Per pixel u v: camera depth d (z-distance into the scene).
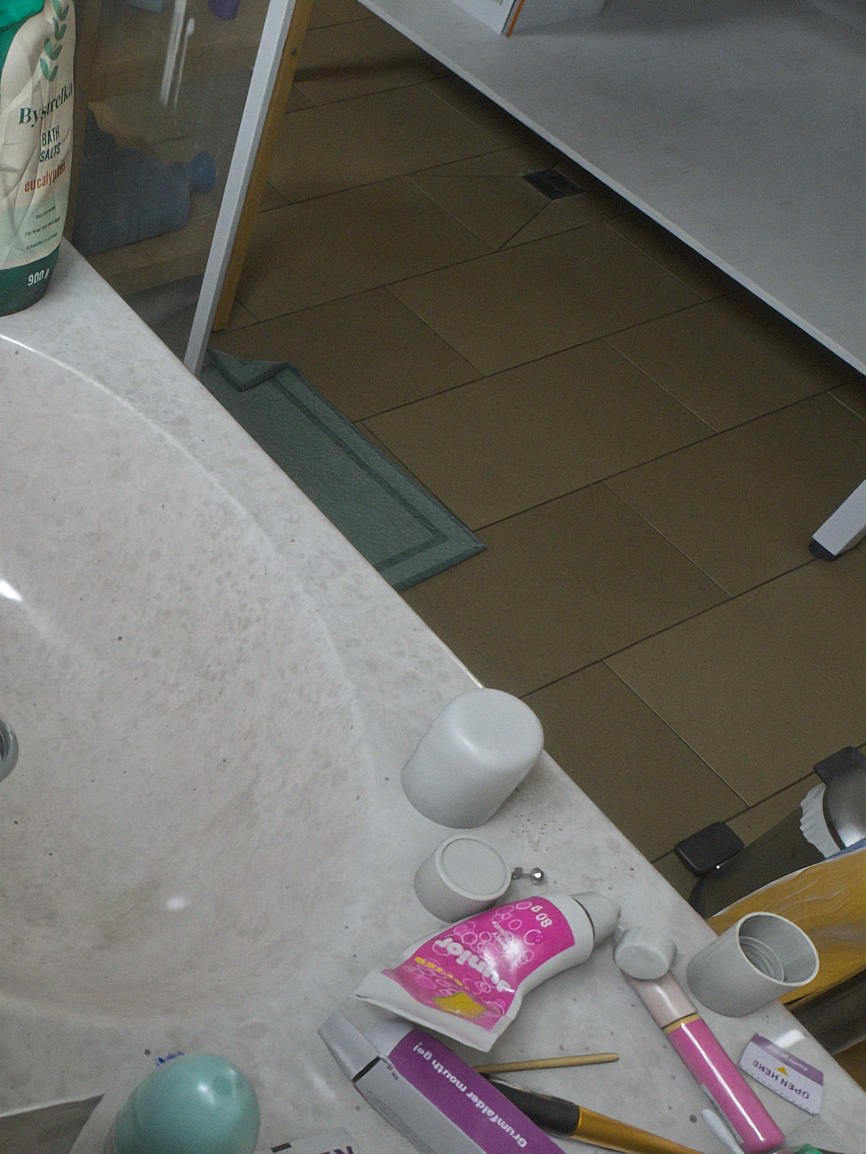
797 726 1.619
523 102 2.026
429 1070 0.395
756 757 1.582
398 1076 0.396
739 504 1.863
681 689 1.638
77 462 0.655
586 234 2.259
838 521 1.759
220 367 1.911
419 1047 0.400
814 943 0.592
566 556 1.765
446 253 2.183
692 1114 0.432
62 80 0.565
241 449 0.613
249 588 0.589
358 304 2.072
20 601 0.695
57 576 0.685
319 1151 0.407
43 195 0.601
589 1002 0.454
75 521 0.669
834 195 1.941
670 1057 0.444
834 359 2.101
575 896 0.449
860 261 1.836
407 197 2.278
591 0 2.201
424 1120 0.398
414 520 1.772
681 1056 0.439
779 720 1.622
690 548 1.798
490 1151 0.382
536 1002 0.452
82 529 0.668
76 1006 0.468
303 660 0.558
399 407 1.928
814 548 1.808
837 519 1.759
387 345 2.014
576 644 1.668
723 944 0.441
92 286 0.679
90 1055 0.425
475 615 1.683
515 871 0.477
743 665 1.673
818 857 1.228
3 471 0.682
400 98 2.488
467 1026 0.394
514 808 0.501
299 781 0.545
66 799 0.639
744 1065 0.441
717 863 1.428
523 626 1.679
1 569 0.699
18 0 0.519
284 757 0.560
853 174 1.984
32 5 0.522
